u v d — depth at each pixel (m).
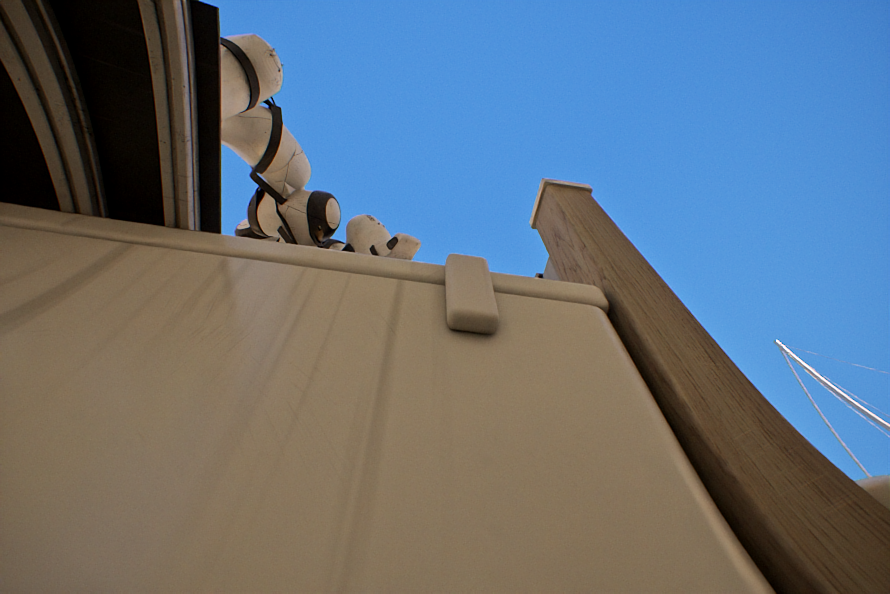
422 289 0.508
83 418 0.304
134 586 0.232
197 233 0.538
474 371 0.403
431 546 0.266
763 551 0.319
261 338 0.397
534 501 0.301
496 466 0.321
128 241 0.509
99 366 0.343
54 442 0.289
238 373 0.358
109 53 0.489
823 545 0.311
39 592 0.232
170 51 0.459
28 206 0.533
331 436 0.321
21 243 0.466
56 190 0.532
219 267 0.483
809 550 0.305
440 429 0.341
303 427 0.323
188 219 0.548
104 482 0.271
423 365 0.399
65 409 0.309
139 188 0.560
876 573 0.307
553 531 0.285
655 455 0.352
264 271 0.490
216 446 0.300
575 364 0.434
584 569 0.268
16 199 0.570
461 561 0.261
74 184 0.528
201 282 0.455
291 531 0.260
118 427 0.301
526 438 0.347
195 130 0.517
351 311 0.452
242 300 0.440
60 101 0.486
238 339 0.391
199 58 0.488
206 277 0.463
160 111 0.487
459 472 0.312
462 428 0.345
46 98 0.490
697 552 0.290
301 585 0.238
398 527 0.272
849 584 0.296
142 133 0.527
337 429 0.326
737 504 0.338
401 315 0.459
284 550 0.251
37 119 0.495
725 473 0.351
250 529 0.258
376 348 0.409
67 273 0.434
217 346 0.380
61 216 0.522
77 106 0.504
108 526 0.252
